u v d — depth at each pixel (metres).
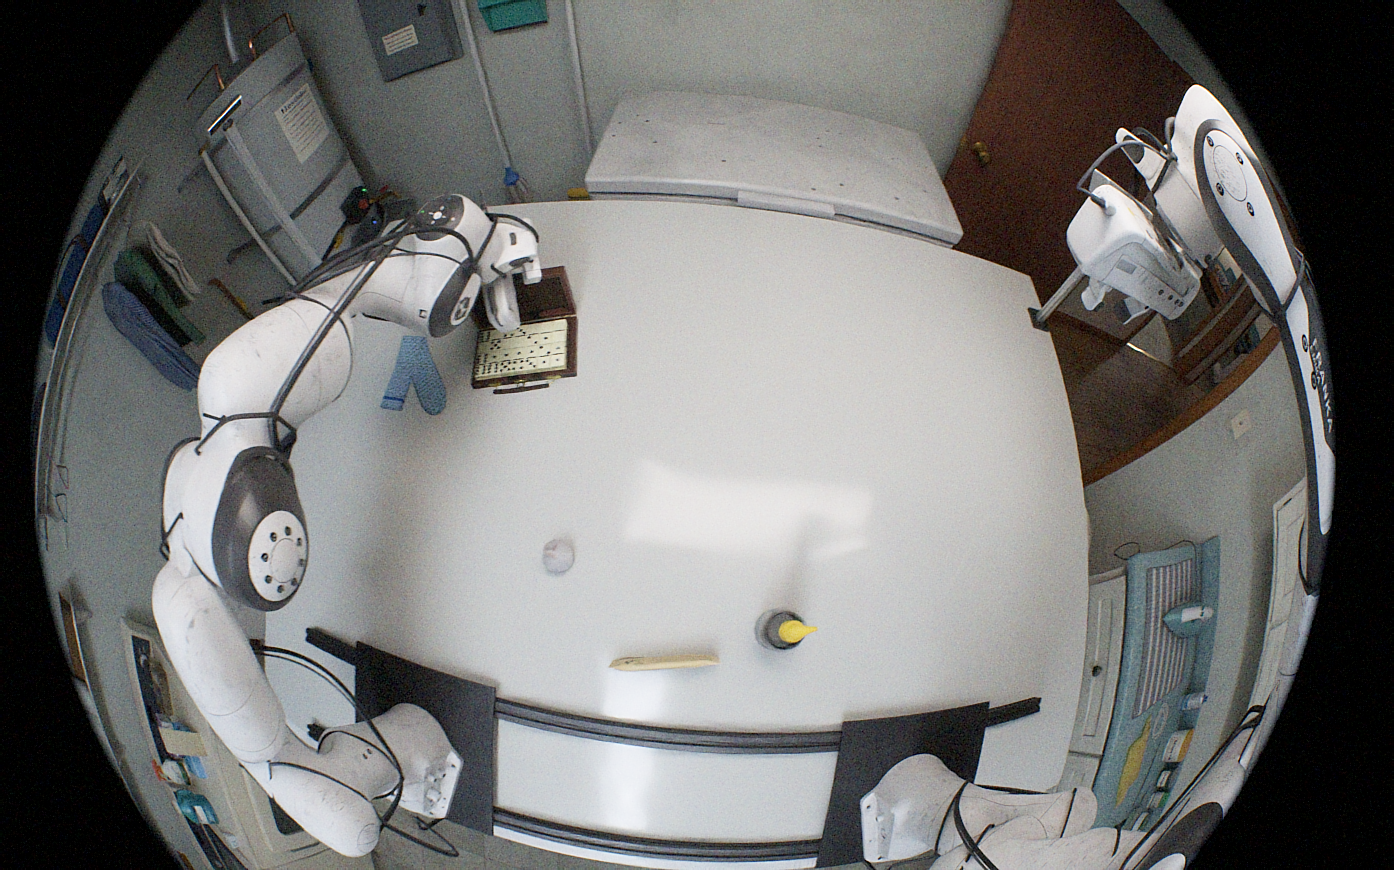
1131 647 0.574
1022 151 1.001
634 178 1.023
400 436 0.791
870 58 1.015
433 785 0.507
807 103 1.266
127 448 0.549
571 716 0.621
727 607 0.696
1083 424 1.743
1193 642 0.519
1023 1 0.417
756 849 0.522
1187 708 0.389
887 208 1.002
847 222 1.071
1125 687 0.540
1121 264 0.197
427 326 0.499
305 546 0.253
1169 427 0.886
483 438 0.789
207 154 0.503
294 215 1.062
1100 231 0.188
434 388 0.814
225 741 0.154
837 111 1.184
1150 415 1.779
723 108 1.154
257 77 0.451
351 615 0.668
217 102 0.352
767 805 0.577
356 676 0.596
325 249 1.302
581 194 1.701
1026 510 0.740
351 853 0.208
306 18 0.514
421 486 0.757
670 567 0.717
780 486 0.762
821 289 0.901
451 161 1.568
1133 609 0.609
